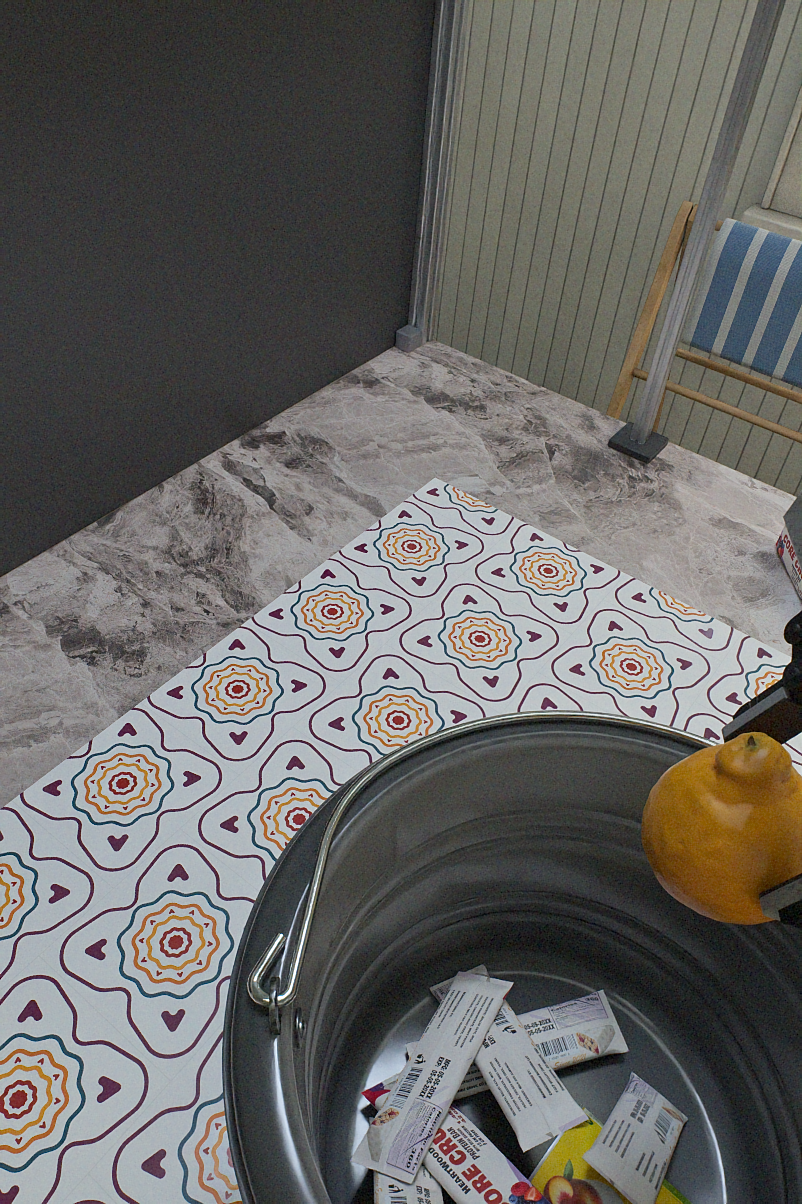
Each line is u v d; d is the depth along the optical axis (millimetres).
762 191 1590
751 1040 592
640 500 1136
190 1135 598
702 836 347
